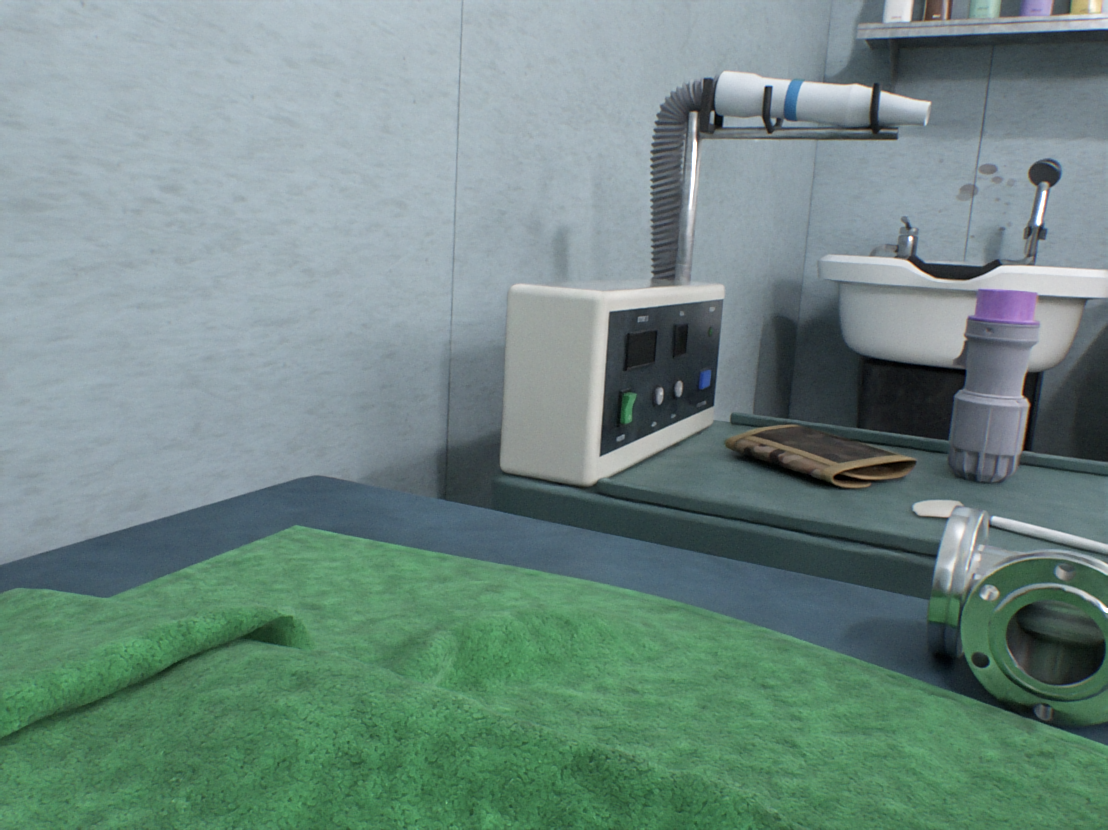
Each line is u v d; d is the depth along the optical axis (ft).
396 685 0.989
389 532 1.850
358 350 2.541
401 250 2.654
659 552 1.823
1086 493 2.569
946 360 5.528
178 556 1.654
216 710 0.988
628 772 0.863
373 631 1.347
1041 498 2.486
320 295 2.374
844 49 7.053
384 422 2.692
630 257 4.179
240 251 2.114
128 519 1.938
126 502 1.928
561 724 1.119
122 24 1.773
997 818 0.993
